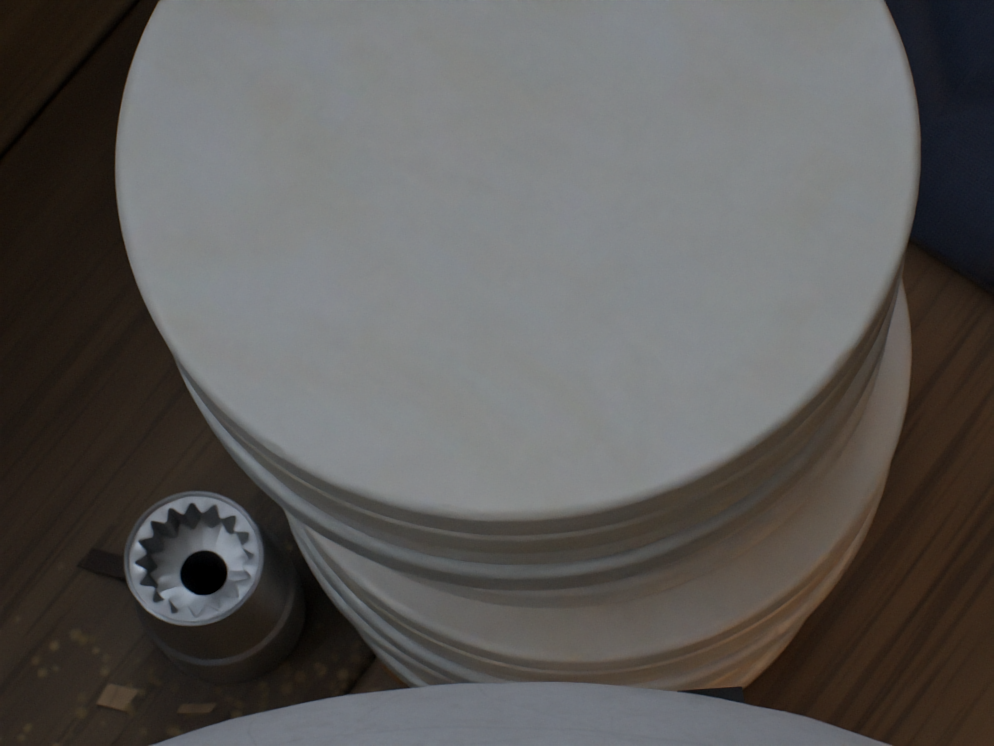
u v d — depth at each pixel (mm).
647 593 375
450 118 320
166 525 459
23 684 494
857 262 311
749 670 480
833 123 317
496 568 331
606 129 318
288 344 312
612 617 377
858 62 319
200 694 492
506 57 322
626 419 306
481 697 123
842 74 319
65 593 500
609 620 377
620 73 321
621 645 375
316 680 492
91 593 499
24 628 498
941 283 512
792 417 306
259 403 310
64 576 501
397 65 323
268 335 313
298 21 326
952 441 501
